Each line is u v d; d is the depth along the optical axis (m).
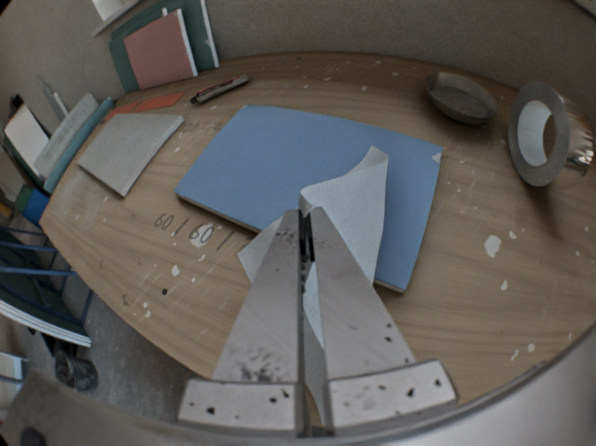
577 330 0.119
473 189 0.219
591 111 0.196
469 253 0.192
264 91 0.358
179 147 0.332
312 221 0.107
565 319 0.131
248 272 0.220
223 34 0.418
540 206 0.192
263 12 0.354
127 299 0.230
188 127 0.353
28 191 1.395
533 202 0.196
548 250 0.169
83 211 0.328
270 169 0.257
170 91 0.453
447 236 0.204
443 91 0.279
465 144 0.247
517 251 0.180
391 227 0.204
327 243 0.087
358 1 0.292
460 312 0.171
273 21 0.372
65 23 0.301
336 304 0.058
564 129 0.118
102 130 0.444
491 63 0.287
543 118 0.177
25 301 0.640
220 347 0.193
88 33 0.377
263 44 0.432
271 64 0.407
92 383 0.831
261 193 0.244
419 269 0.196
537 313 0.147
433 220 0.213
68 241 0.304
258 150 0.274
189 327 0.206
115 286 0.241
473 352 0.152
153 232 0.266
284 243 0.091
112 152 0.366
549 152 0.220
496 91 0.290
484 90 0.248
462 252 0.194
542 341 0.133
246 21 0.380
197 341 0.198
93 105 0.673
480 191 0.217
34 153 1.103
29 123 0.945
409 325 0.177
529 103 0.167
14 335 1.134
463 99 0.267
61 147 0.585
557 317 0.136
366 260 0.162
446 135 0.258
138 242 0.264
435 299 0.181
